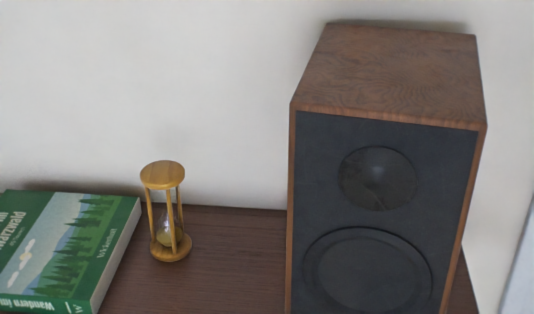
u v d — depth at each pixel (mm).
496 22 691
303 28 721
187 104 795
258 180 849
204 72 767
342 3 699
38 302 694
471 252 877
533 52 705
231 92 778
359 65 593
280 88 767
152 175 726
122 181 877
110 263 742
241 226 838
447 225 554
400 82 560
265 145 816
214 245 805
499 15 686
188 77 773
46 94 811
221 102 788
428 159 522
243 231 829
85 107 815
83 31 755
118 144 842
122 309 710
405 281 602
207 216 858
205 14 725
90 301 683
